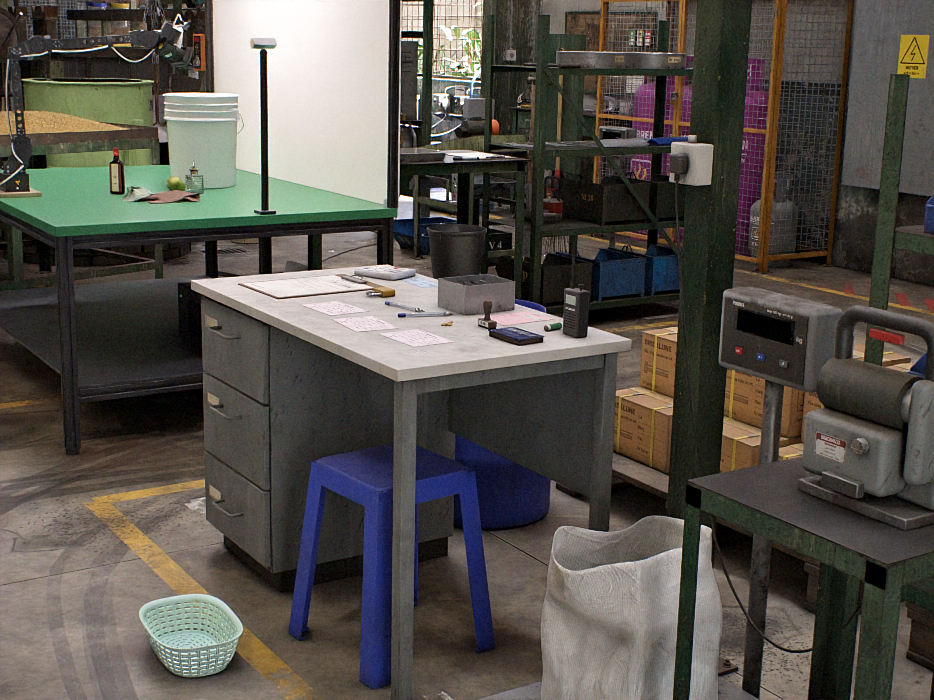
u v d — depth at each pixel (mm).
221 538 3791
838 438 2012
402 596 2804
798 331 2507
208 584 3475
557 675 2589
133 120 8083
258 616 3292
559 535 2543
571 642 2553
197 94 5579
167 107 5386
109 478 4274
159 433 4761
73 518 3919
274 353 3276
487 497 3868
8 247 6450
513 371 2848
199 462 4452
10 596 3374
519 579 3553
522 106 10655
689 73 6696
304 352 3320
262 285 3492
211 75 6331
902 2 7700
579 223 6687
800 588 3536
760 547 2690
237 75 6096
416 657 3094
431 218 9067
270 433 3317
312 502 3100
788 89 8173
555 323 3060
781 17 8016
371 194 5112
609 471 3047
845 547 1863
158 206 4838
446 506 3652
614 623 2409
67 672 2984
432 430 3576
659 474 3981
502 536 3855
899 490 1980
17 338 5126
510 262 6705
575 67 6312
